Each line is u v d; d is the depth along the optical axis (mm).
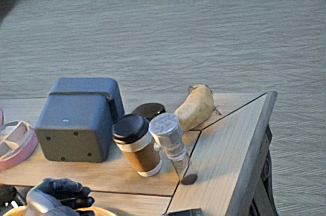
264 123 1007
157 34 2983
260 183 1102
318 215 1791
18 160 1148
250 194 1019
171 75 2654
